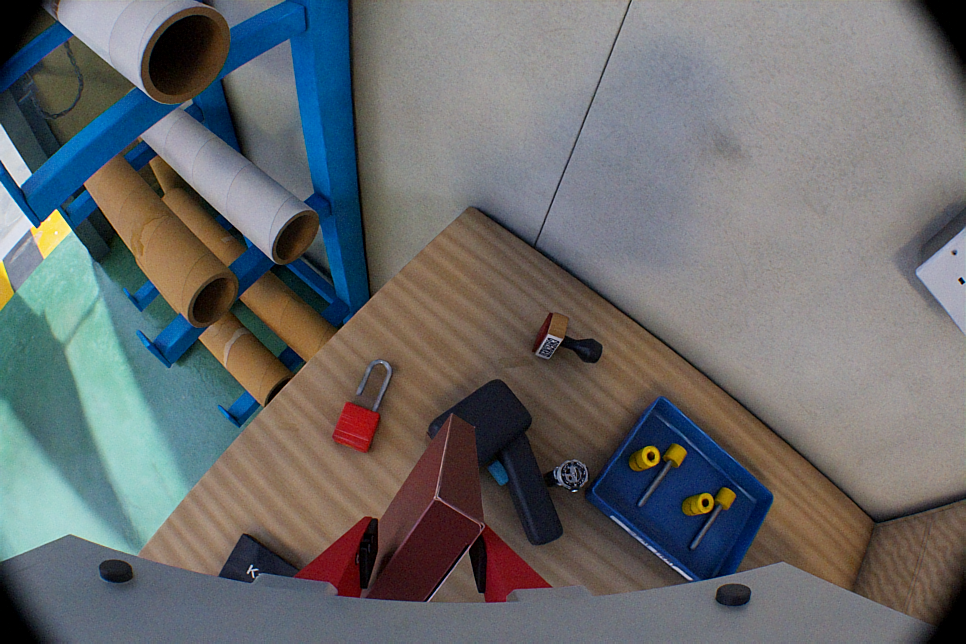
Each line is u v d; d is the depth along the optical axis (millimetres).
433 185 665
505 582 95
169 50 359
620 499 485
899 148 240
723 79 311
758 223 385
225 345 891
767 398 531
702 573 456
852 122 258
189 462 1123
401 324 542
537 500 432
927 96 196
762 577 68
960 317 243
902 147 237
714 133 353
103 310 1256
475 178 599
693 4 279
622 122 407
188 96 338
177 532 401
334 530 435
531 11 370
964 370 292
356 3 476
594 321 580
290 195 648
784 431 548
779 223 369
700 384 564
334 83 558
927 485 403
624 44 344
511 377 534
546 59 404
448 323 551
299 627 53
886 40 194
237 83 793
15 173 1431
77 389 1130
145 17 265
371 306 547
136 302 980
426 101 545
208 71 344
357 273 989
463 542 122
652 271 522
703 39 297
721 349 532
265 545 416
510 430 445
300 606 59
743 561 469
